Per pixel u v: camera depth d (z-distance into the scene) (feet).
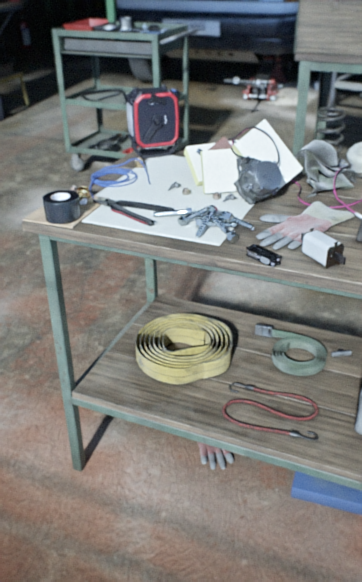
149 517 5.320
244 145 4.716
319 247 3.760
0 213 11.216
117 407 5.152
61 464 5.868
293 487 5.422
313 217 4.358
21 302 8.477
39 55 26.028
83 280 8.992
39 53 26.472
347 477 4.489
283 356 5.590
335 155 5.006
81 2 31.072
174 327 5.817
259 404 5.082
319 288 3.839
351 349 5.775
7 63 16.999
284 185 5.028
